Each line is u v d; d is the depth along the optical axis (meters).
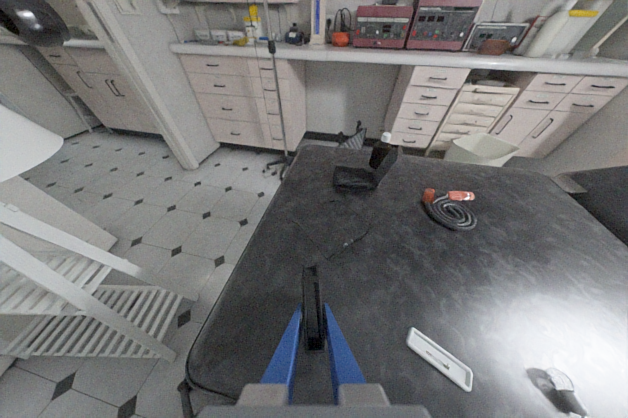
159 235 1.242
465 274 0.343
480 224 0.428
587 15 1.003
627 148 0.930
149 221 1.325
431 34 1.208
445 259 0.364
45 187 1.570
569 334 0.280
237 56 1.346
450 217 0.429
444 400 0.231
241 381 0.241
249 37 1.461
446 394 0.234
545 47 1.055
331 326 0.133
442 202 0.466
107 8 1.000
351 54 1.170
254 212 1.401
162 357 0.729
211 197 1.511
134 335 0.612
